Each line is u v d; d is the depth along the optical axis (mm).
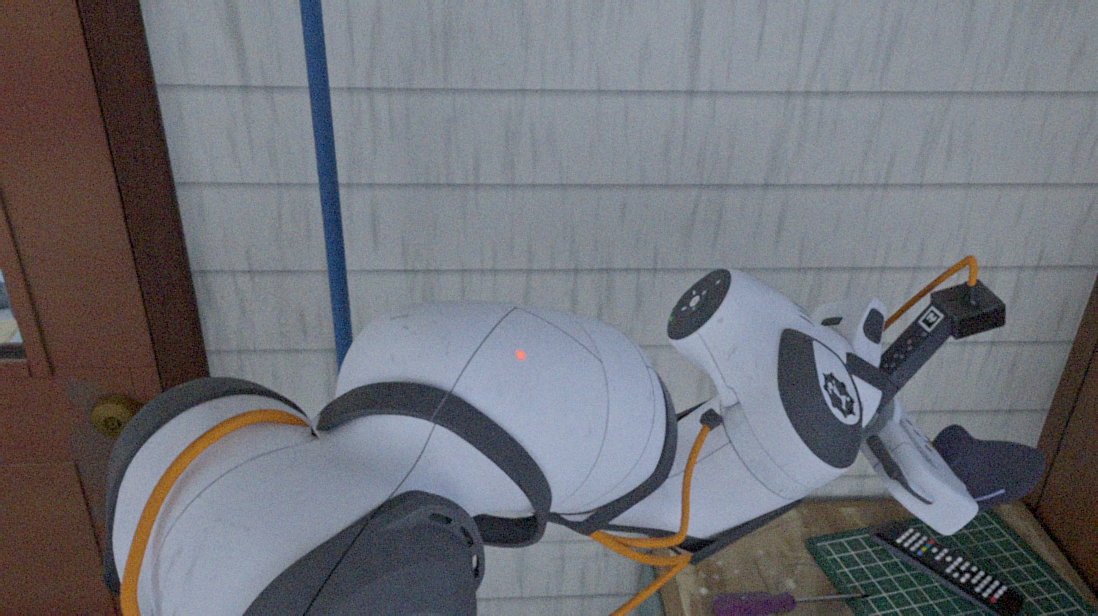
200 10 995
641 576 1450
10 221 1099
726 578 1228
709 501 680
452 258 1158
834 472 652
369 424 420
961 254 1206
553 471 454
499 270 1171
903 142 1124
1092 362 1247
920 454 759
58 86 1027
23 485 1281
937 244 1197
